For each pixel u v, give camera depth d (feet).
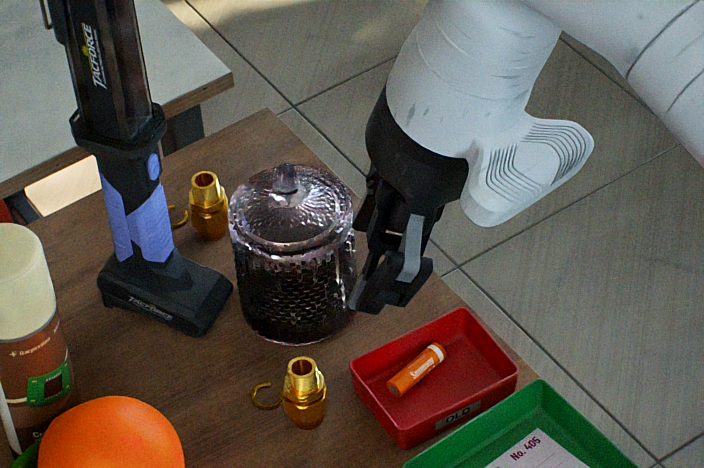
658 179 8.228
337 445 4.168
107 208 4.260
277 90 8.801
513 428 4.169
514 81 3.101
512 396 4.119
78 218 4.728
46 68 5.157
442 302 4.457
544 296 7.771
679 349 7.525
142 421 3.834
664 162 8.303
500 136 3.225
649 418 7.284
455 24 3.030
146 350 4.400
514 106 3.180
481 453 4.124
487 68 3.062
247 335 4.416
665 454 7.155
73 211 4.747
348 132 8.558
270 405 4.248
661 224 8.030
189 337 4.421
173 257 4.394
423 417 4.205
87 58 3.903
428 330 4.303
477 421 4.085
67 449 3.794
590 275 7.841
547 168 3.212
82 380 4.344
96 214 4.735
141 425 3.823
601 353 7.533
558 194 8.196
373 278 3.480
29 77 5.134
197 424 4.232
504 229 8.060
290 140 4.893
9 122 5.005
